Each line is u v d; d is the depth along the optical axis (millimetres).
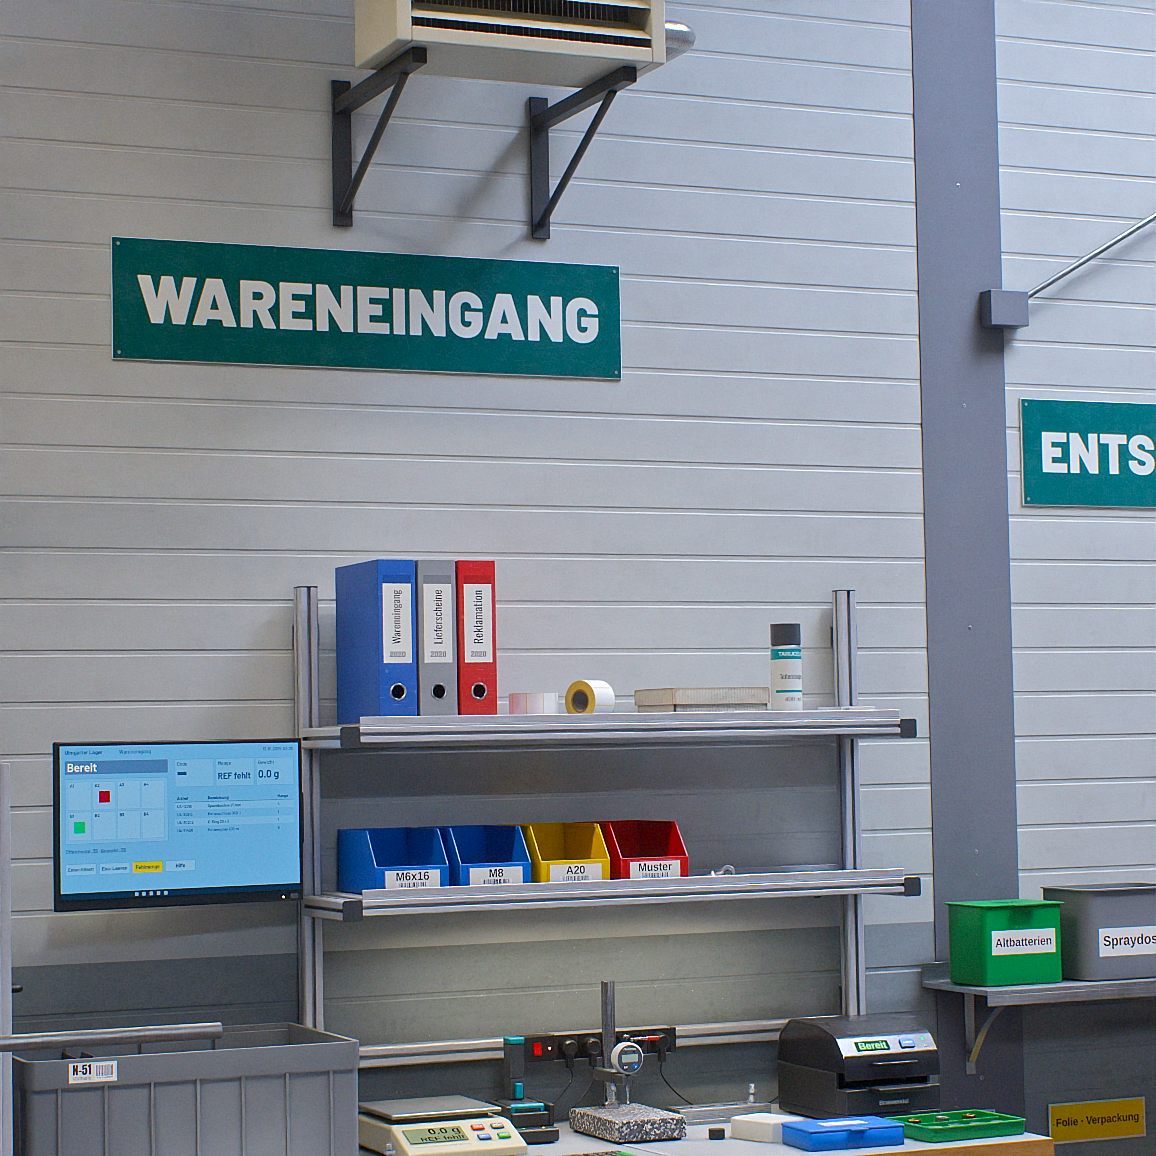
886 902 6083
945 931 6136
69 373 5415
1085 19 6438
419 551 5689
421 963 5637
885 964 6073
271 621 5551
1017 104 6347
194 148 5546
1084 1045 6270
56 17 5447
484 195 5795
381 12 5276
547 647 5792
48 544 5378
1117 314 6424
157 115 5519
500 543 5763
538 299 5825
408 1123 5233
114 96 5487
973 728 6196
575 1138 5459
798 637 5847
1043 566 6301
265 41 5620
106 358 5447
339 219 5651
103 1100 4875
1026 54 6365
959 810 6169
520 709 5558
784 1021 5901
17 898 5312
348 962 5574
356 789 5603
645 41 5440
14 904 5309
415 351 5706
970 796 6183
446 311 5739
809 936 6001
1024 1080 6199
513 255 5814
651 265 5943
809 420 6079
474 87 5801
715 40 6039
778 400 6049
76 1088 4857
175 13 5546
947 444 6213
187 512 5495
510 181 5821
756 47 6080
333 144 5655
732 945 5924
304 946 5481
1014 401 6296
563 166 5873
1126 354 6428
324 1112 5037
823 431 6090
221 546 5519
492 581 5435
